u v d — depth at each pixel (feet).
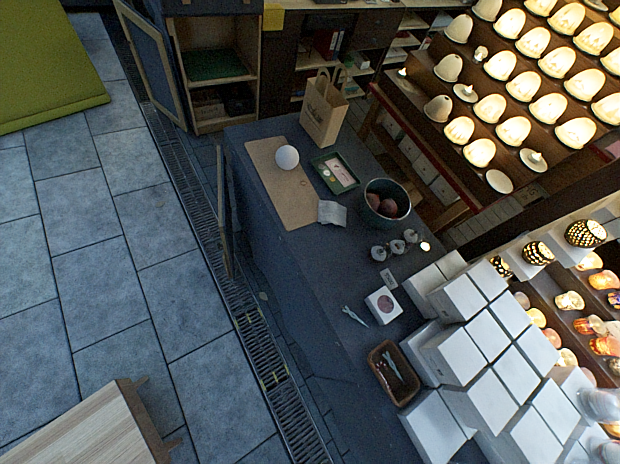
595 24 3.163
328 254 3.168
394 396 2.572
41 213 5.415
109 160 6.283
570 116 3.274
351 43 7.227
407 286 3.119
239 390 4.781
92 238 5.402
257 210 3.934
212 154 7.044
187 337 4.979
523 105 3.407
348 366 2.831
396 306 2.900
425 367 2.611
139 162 6.439
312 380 5.120
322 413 4.907
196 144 7.072
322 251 3.168
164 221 5.903
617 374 2.884
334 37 7.091
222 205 3.459
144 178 6.275
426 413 2.421
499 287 2.848
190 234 5.901
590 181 3.035
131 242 5.536
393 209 3.367
